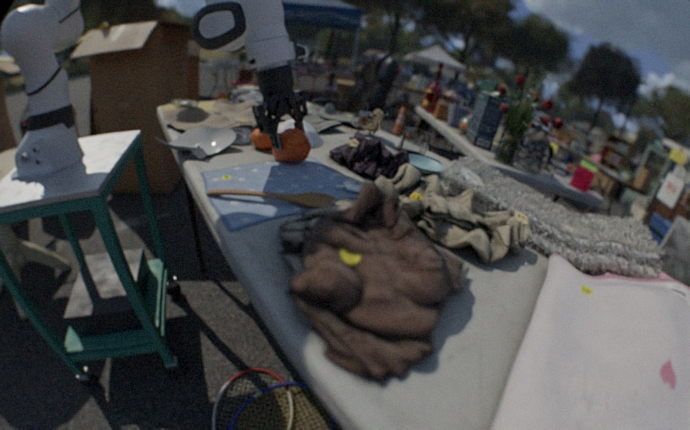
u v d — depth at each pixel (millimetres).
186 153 556
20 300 365
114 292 649
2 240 618
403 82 6986
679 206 2769
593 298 285
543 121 880
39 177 375
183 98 1779
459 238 398
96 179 412
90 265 697
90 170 437
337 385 208
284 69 463
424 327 242
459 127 1397
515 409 181
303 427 743
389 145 863
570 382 189
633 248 332
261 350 950
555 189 994
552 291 302
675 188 1573
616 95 23231
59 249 1048
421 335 240
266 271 305
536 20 21638
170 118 740
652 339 181
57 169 409
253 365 892
